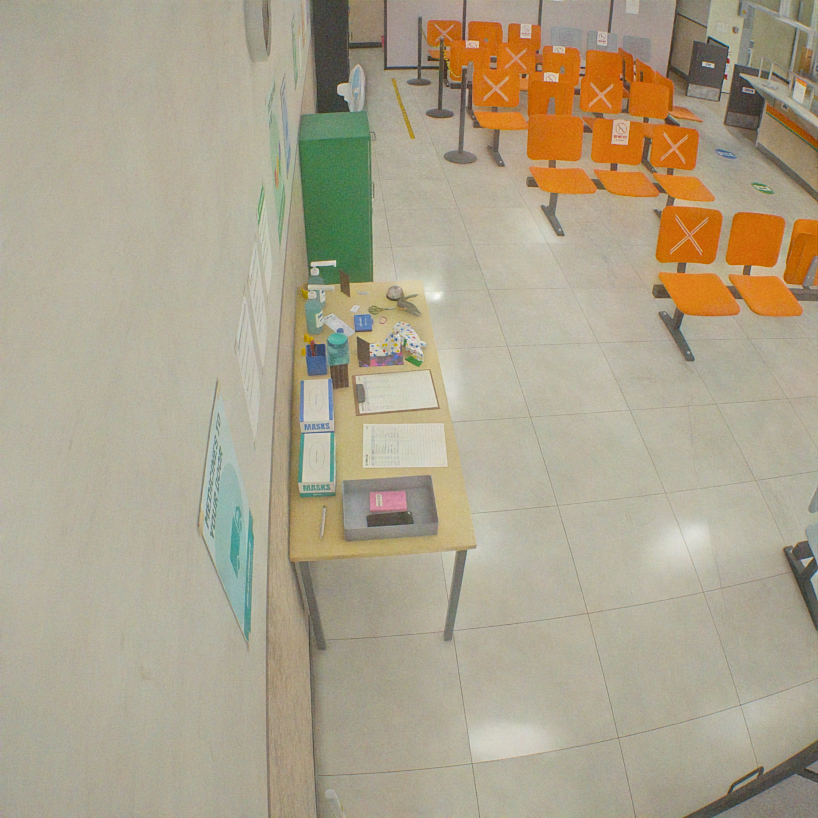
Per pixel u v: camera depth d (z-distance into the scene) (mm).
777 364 3877
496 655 2551
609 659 2510
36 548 404
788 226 5396
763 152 6846
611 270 4603
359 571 2852
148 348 721
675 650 2513
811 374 3811
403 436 2416
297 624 2136
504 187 5545
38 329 432
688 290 3670
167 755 613
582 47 8240
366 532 2061
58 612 424
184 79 867
